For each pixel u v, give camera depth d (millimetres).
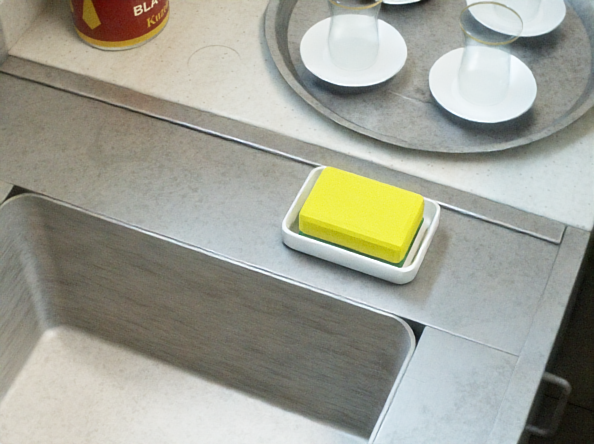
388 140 1017
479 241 978
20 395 1098
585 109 1039
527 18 1131
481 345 915
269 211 1000
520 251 971
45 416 1084
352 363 997
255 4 1158
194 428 1076
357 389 1021
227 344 1054
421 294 946
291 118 1060
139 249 1007
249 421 1080
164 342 1095
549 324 921
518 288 948
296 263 966
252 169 1029
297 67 1098
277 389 1072
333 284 953
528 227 981
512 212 991
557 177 1015
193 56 1113
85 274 1070
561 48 1114
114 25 1093
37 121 1070
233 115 1064
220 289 1000
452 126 1050
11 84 1102
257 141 1044
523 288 948
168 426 1077
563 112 1061
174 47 1121
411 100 1071
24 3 1119
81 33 1119
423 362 907
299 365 1031
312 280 956
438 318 931
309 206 953
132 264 1027
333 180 969
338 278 956
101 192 1016
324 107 1042
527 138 1017
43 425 1078
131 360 1121
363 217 945
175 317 1058
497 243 976
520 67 1076
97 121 1068
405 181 1013
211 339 1059
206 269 988
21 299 1080
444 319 931
